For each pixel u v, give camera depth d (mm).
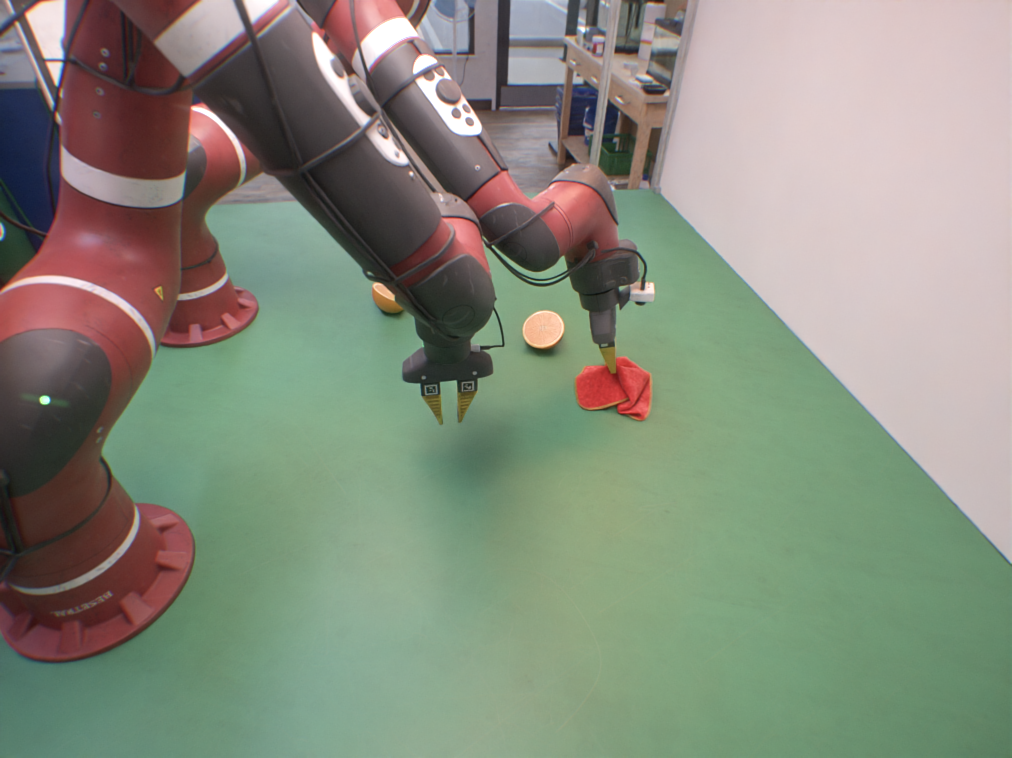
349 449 865
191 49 348
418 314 515
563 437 905
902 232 881
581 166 773
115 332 504
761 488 842
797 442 919
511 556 737
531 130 4967
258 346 1047
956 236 794
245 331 1080
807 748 580
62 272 507
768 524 793
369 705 594
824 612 696
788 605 701
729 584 720
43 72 715
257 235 1377
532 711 597
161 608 653
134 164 528
